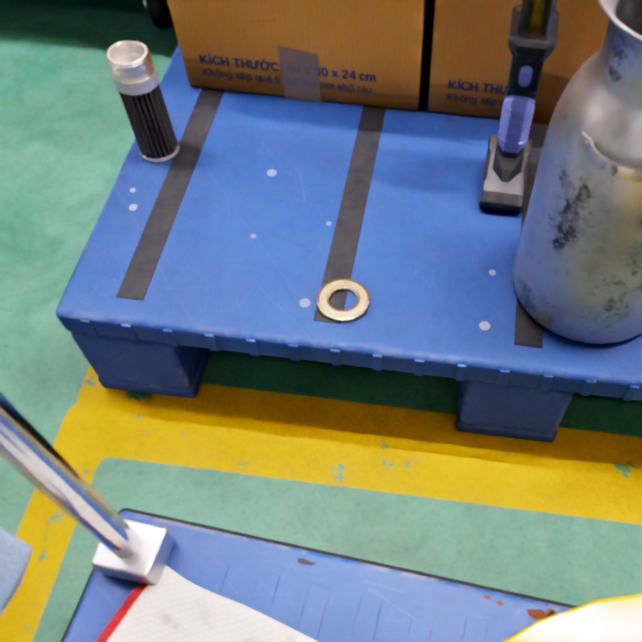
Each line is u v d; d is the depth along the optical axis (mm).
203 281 726
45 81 1094
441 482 784
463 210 786
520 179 769
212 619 550
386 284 731
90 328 714
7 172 996
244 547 584
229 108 857
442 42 783
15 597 709
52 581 718
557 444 811
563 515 769
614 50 488
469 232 770
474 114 858
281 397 831
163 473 779
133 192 784
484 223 777
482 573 735
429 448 804
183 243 750
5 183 986
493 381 710
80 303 708
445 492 778
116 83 725
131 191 785
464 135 846
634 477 793
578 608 375
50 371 839
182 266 735
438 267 744
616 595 728
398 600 566
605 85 509
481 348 696
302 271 736
